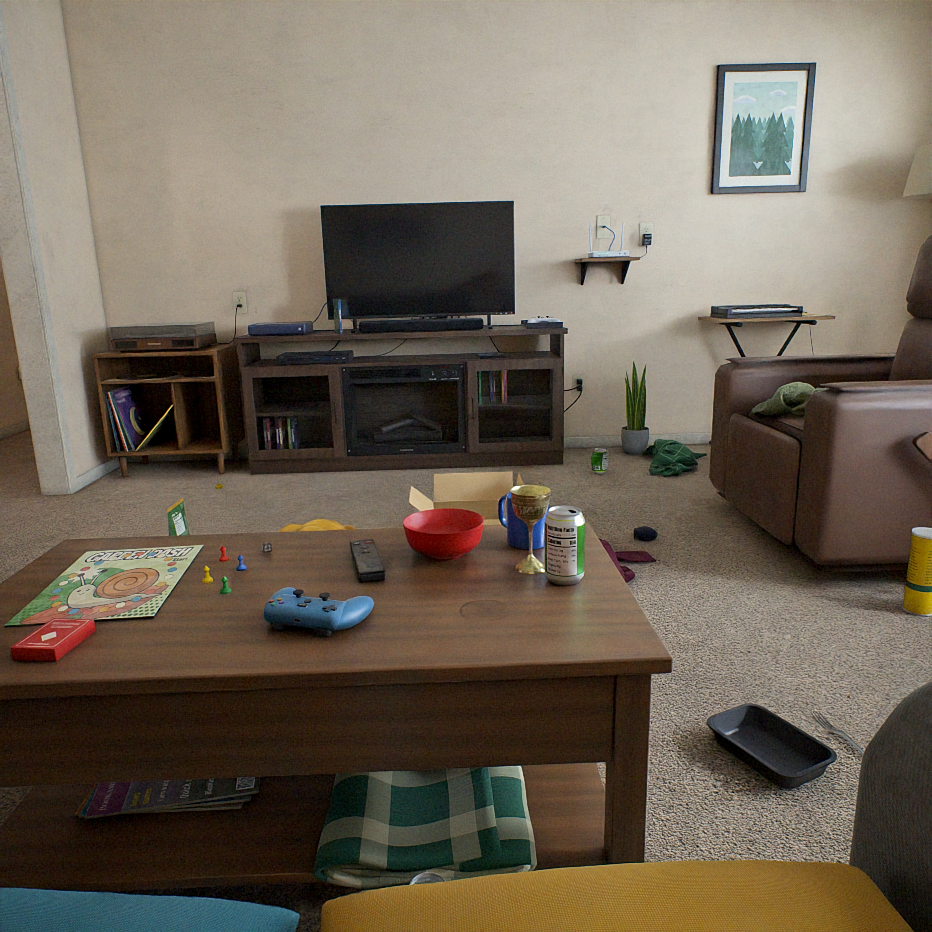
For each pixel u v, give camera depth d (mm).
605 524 2895
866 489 2138
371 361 3761
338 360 3698
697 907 444
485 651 1007
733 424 2773
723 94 3780
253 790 1256
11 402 5098
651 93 3792
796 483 2331
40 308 3333
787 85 3790
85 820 1217
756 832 1277
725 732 1547
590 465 3814
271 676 967
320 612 1056
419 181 3862
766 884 471
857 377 2830
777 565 2441
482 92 3767
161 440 4040
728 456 2819
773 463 2427
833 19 3733
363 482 3608
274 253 3928
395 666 974
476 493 2763
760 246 3992
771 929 426
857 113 3843
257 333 3679
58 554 1427
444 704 1018
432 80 3747
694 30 3726
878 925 446
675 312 4064
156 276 3939
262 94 3740
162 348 3658
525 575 1263
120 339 3648
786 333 4110
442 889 492
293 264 3944
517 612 1123
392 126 3794
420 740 1030
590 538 1433
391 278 3772
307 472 3822
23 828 1203
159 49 3677
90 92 3715
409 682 975
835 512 2154
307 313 4008
